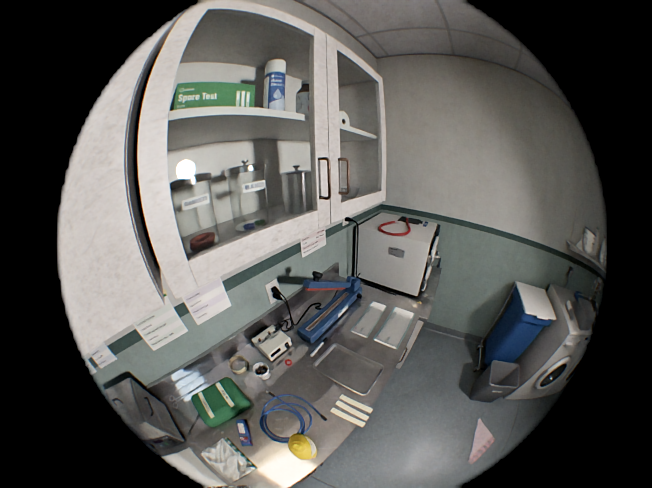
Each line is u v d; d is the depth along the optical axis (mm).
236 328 648
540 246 749
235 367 560
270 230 347
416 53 774
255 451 231
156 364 311
